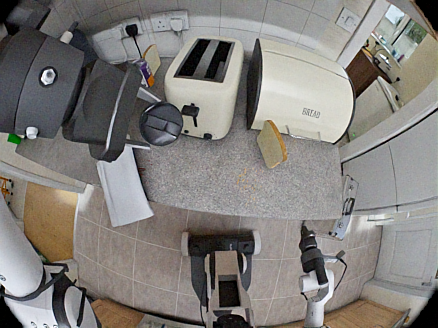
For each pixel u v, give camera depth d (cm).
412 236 57.7
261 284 103.5
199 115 32.4
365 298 73.8
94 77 9.5
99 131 11.9
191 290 101.0
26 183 116.7
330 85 32.9
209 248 97.6
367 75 110.3
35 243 91.1
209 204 38.6
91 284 90.9
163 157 42.1
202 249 95.4
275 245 115.3
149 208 35.4
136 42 46.0
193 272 93.1
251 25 39.5
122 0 26.9
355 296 85.8
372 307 49.3
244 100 49.0
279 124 41.1
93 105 10.5
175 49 53.5
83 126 10.1
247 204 38.8
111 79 11.4
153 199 38.5
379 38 88.3
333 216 37.5
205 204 38.6
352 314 57.4
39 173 66.5
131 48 51.1
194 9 35.1
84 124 10.1
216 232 118.8
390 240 91.5
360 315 49.1
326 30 31.9
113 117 12.9
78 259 98.7
